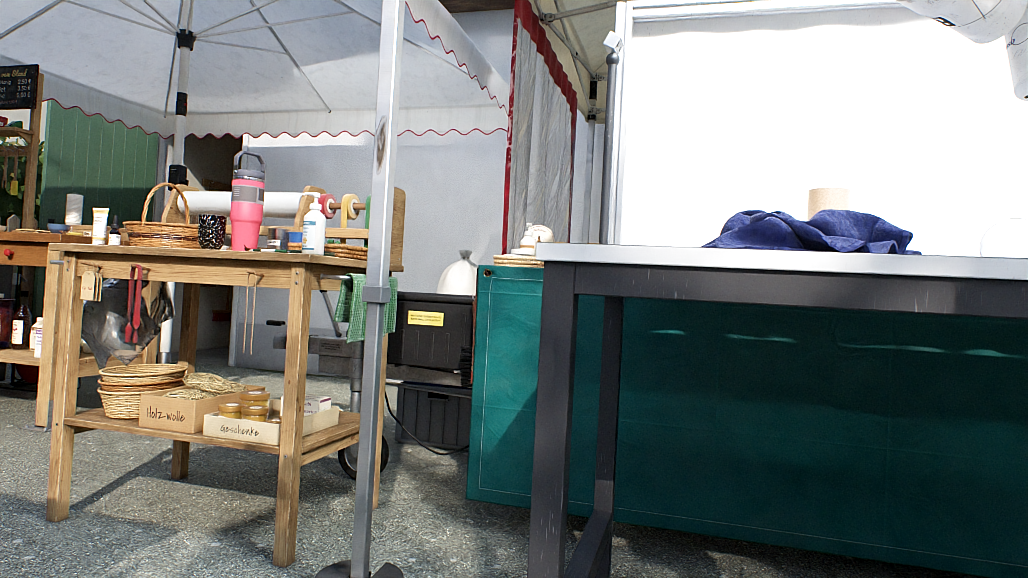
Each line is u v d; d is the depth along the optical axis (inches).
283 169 202.58
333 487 89.73
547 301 34.89
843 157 57.84
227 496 83.68
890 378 64.56
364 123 182.86
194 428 68.24
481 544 72.51
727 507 68.33
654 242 62.23
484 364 76.08
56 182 185.74
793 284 31.59
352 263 71.23
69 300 72.51
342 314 67.72
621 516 71.24
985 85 55.24
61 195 187.21
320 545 69.79
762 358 67.95
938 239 55.46
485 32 185.88
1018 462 61.48
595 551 50.37
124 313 207.30
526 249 82.45
